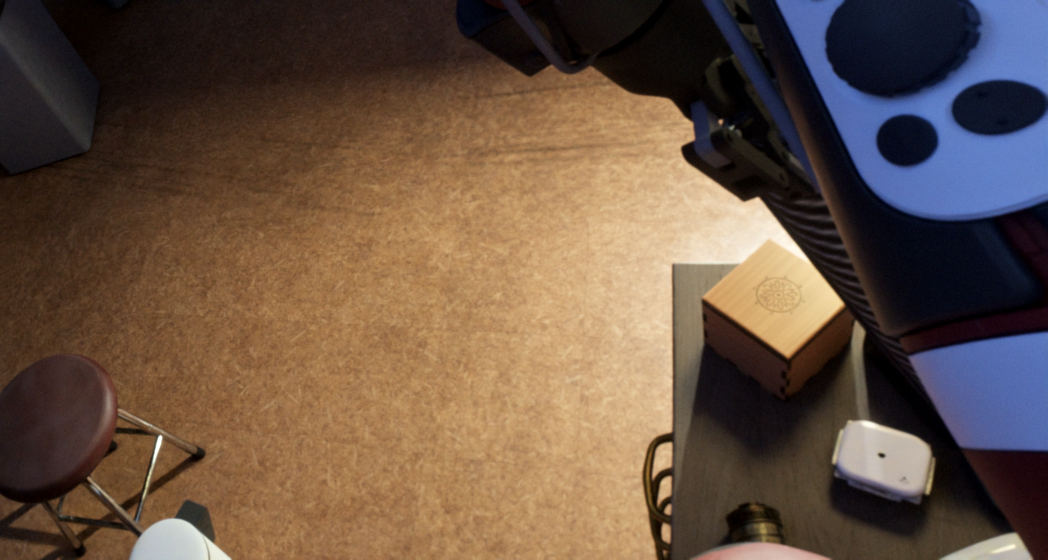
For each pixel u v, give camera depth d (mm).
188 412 2244
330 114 2699
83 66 3247
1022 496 218
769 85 290
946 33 214
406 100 2594
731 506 885
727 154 452
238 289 2423
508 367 1946
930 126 219
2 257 2971
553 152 2250
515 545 1713
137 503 2146
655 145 2130
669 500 1188
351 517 1892
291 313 2293
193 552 1703
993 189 210
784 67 266
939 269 219
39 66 2925
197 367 2319
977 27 216
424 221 2291
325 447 2019
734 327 913
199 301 2458
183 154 2890
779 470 884
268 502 1997
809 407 907
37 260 2880
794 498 862
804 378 912
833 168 250
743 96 471
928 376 234
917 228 223
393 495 1882
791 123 289
